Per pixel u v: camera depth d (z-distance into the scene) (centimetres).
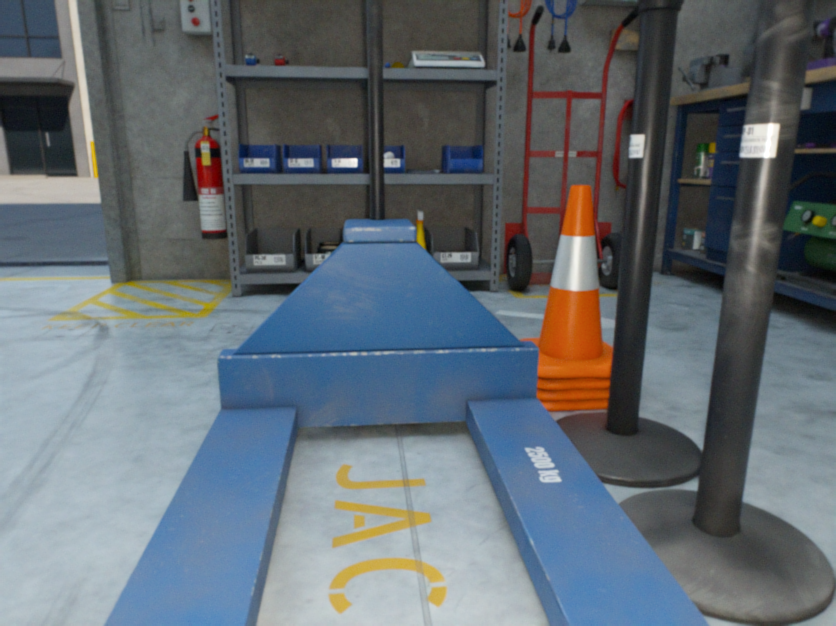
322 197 307.9
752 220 81.3
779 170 79.0
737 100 261.7
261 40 287.5
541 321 232.3
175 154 296.0
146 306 254.1
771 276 82.8
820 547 97.3
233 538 85.0
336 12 287.7
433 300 128.9
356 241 124.4
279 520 104.1
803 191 245.3
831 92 211.2
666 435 129.5
